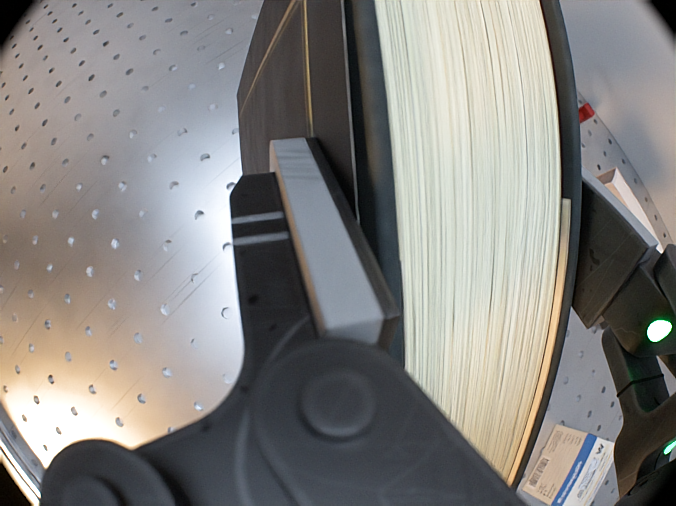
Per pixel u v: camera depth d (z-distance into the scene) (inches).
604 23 15.29
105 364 13.42
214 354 14.53
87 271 14.07
